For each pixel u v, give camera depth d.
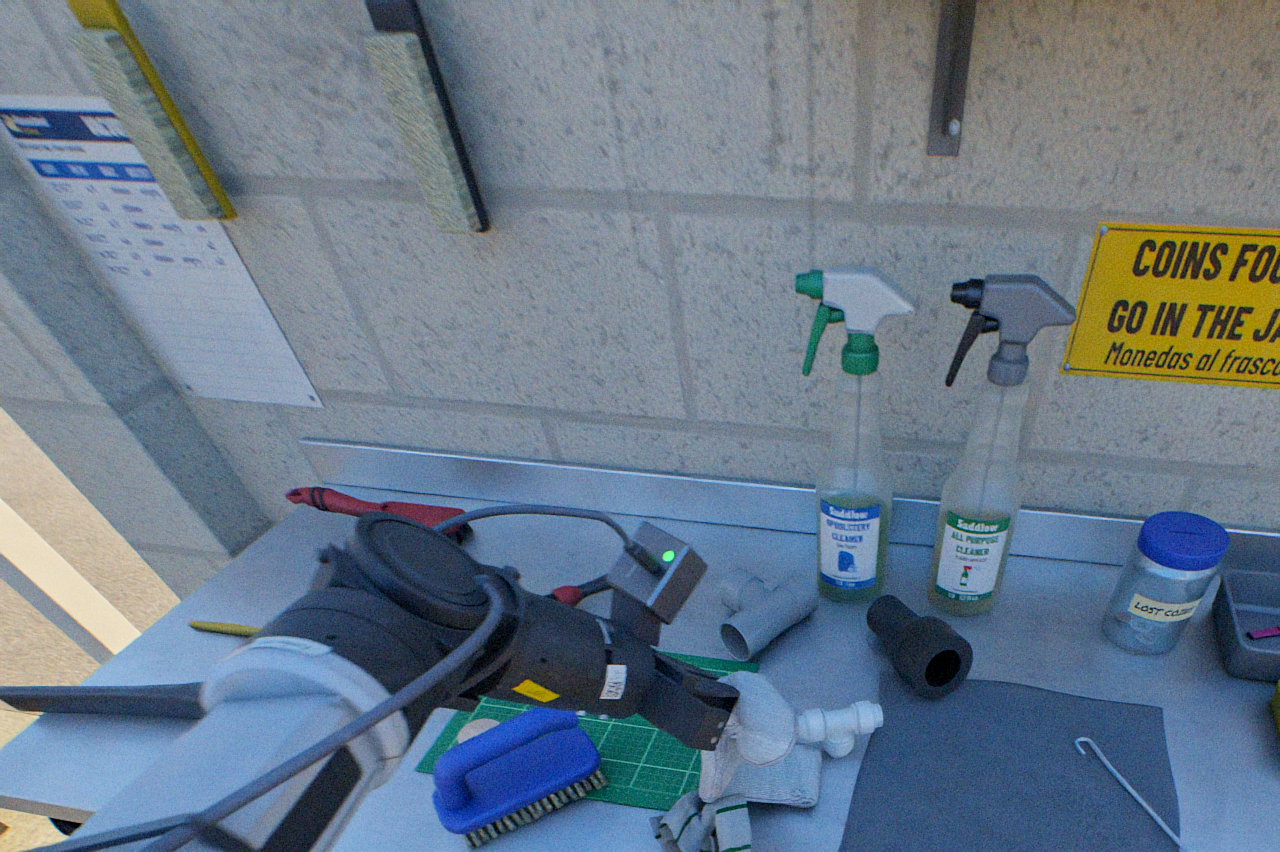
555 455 0.883
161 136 0.632
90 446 0.901
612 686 0.365
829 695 0.707
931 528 0.846
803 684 0.717
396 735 0.230
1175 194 0.575
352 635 0.227
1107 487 0.780
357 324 0.796
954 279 0.651
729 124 0.594
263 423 0.930
